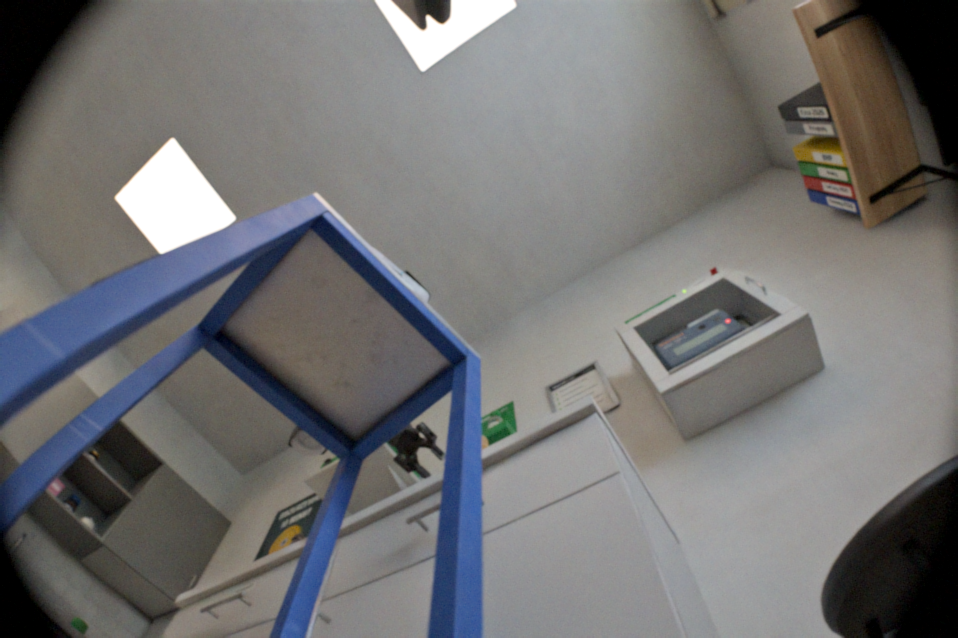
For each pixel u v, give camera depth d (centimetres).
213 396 303.9
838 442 96.2
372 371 83.2
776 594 79.8
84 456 209.4
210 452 318.8
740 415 120.6
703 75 217.2
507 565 67.5
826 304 132.3
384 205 248.5
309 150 236.1
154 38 209.2
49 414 200.5
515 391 202.6
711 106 223.6
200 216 250.7
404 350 81.3
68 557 197.3
